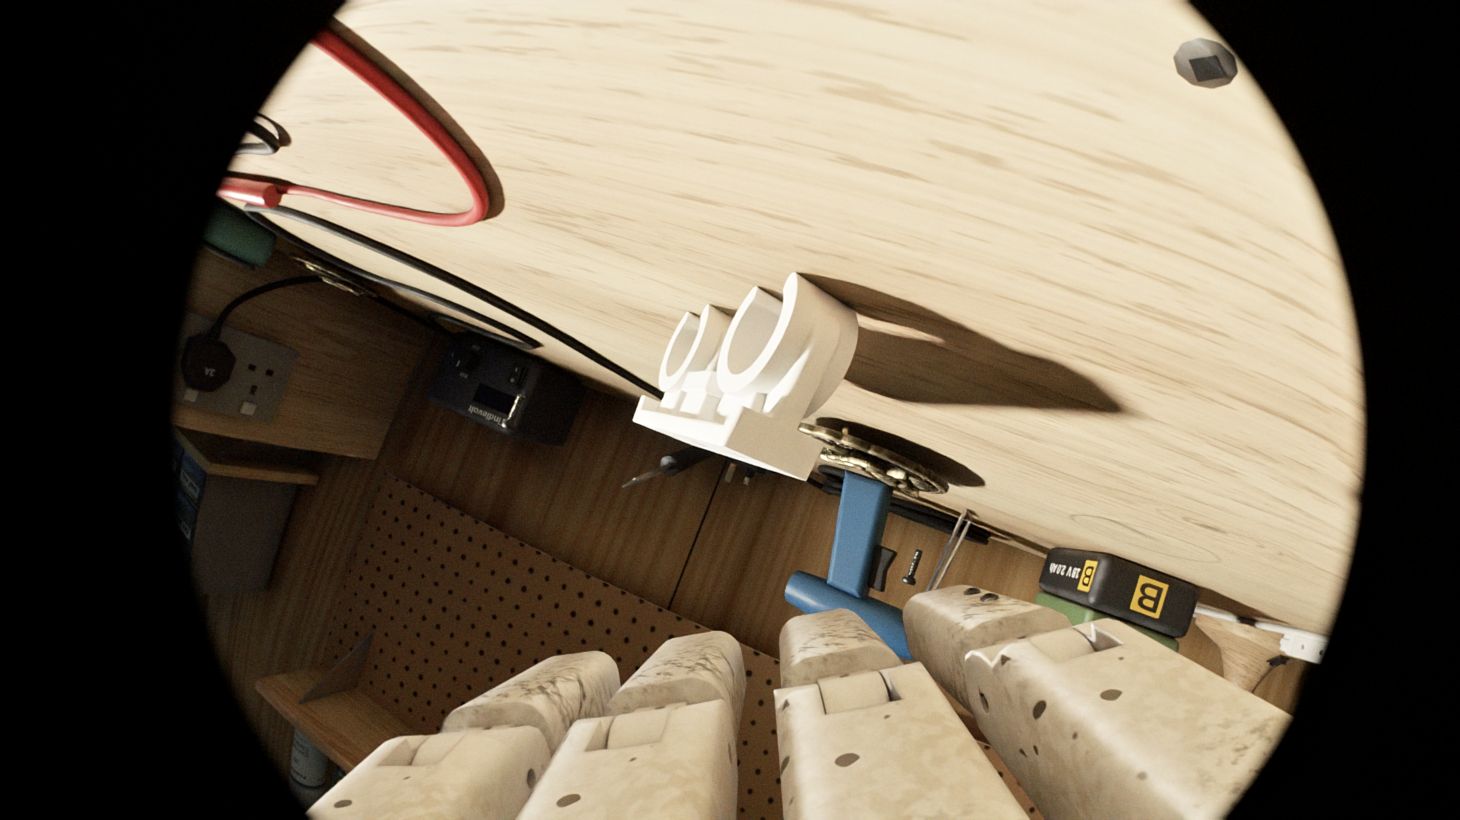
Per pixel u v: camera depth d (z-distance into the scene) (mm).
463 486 708
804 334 91
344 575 713
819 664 55
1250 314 54
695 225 92
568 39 54
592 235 116
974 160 51
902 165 57
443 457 719
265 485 682
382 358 659
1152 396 86
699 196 81
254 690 709
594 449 689
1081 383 93
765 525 643
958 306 84
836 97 50
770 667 590
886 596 610
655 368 286
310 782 560
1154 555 256
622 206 95
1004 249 64
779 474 651
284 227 288
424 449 726
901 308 93
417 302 443
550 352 426
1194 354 68
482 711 55
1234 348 62
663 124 65
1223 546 173
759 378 93
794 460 94
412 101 77
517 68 63
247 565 677
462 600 653
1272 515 117
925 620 70
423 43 62
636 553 659
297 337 534
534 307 240
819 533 632
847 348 95
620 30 51
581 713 63
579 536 673
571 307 207
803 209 74
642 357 265
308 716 546
